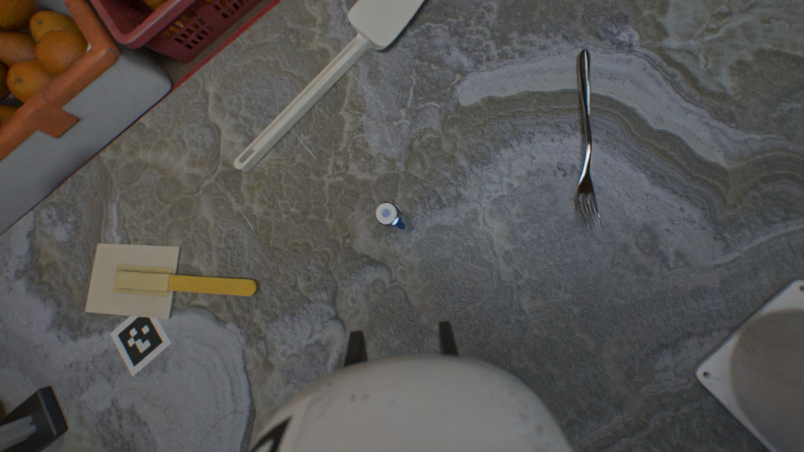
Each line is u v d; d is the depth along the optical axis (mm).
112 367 337
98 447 326
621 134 293
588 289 277
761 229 264
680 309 264
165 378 326
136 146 377
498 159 307
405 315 298
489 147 310
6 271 378
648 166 285
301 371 305
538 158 301
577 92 305
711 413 250
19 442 327
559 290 281
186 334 330
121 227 363
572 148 298
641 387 260
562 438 58
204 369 321
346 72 348
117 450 322
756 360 229
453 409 53
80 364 344
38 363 352
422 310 296
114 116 468
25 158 436
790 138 271
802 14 284
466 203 305
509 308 285
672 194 278
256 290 320
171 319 335
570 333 274
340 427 52
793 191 264
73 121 436
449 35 335
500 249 294
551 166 298
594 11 315
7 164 428
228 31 497
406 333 296
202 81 376
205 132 365
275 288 322
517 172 302
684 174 279
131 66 435
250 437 303
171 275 336
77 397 338
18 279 374
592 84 304
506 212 298
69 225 374
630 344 266
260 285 325
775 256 259
